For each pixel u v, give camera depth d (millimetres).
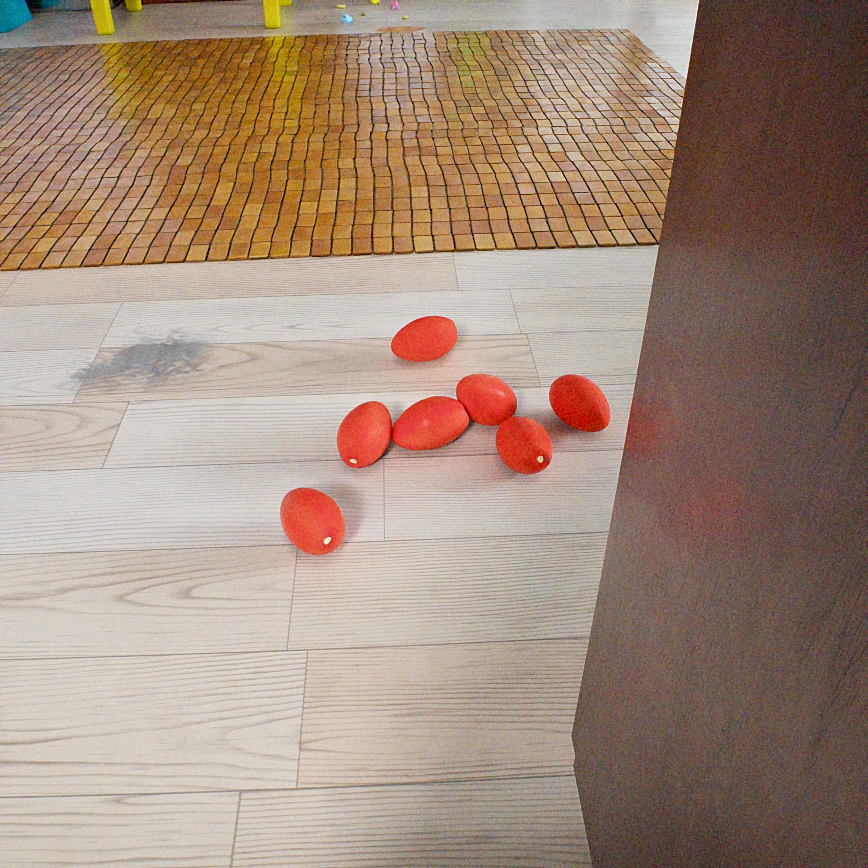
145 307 1040
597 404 797
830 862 179
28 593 664
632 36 2201
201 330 993
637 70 1915
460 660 611
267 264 1131
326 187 1339
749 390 217
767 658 211
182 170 1411
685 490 270
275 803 523
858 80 158
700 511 257
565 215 1244
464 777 537
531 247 1159
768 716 211
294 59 2019
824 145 173
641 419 318
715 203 235
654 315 303
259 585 671
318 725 569
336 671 604
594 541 707
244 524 727
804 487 188
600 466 786
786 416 196
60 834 506
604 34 2220
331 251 1155
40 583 673
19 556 697
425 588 667
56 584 672
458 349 953
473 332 983
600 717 403
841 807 174
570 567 684
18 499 755
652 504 307
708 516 250
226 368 926
